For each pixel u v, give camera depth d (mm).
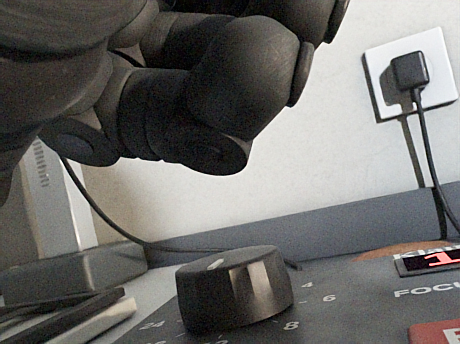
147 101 92
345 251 546
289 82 76
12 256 773
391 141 534
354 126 549
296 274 200
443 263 157
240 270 143
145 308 393
